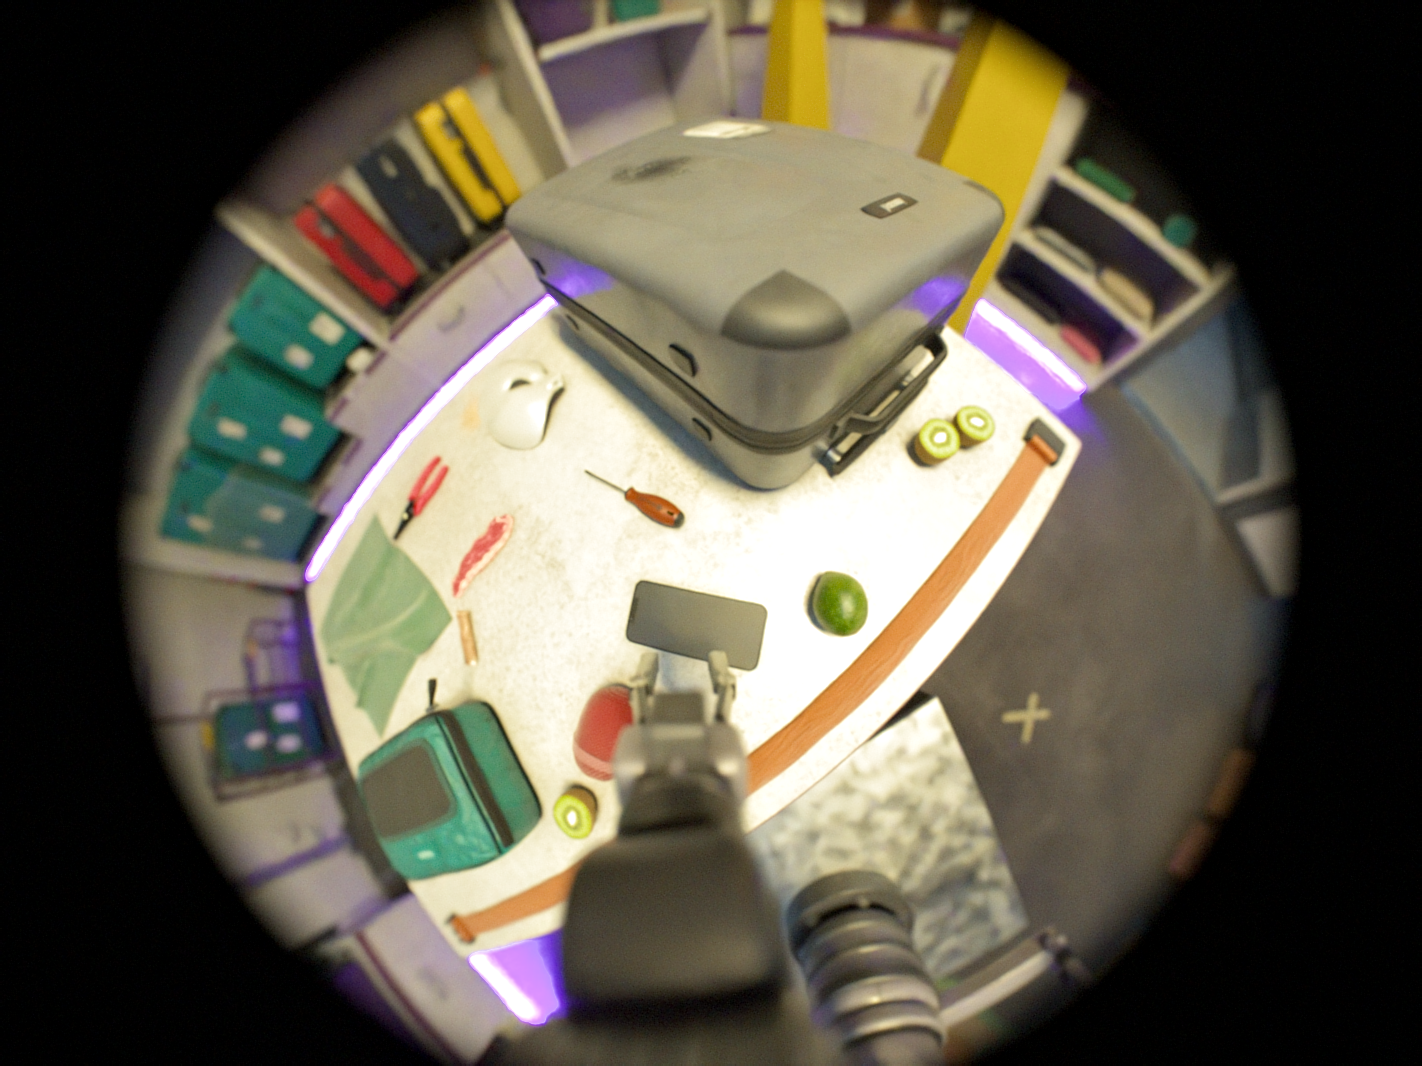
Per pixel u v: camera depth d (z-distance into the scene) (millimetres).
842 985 164
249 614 911
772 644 291
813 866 336
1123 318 481
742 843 57
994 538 276
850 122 651
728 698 157
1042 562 727
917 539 293
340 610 395
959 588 272
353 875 641
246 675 752
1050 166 362
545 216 197
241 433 573
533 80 453
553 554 349
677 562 325
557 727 299
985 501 289
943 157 234
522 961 598
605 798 273
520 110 604
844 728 261
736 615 293
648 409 379
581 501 360
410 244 825
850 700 261
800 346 131
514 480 386
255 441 637
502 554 361
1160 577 605
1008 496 280
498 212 810
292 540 976
